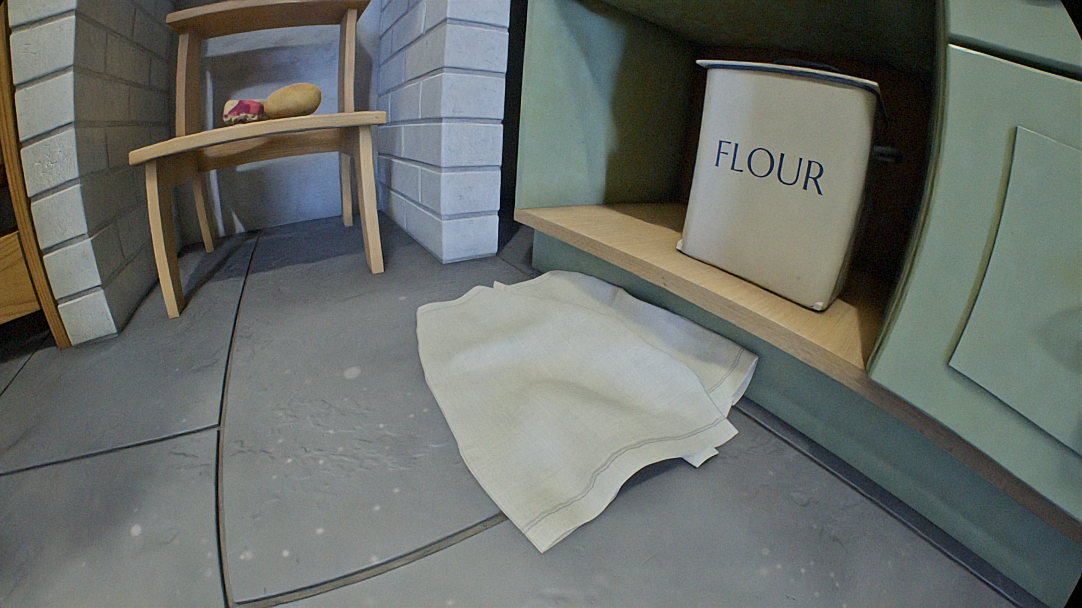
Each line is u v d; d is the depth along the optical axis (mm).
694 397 317
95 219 260
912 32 188
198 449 214
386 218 872
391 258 621
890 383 173
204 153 516
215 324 381
